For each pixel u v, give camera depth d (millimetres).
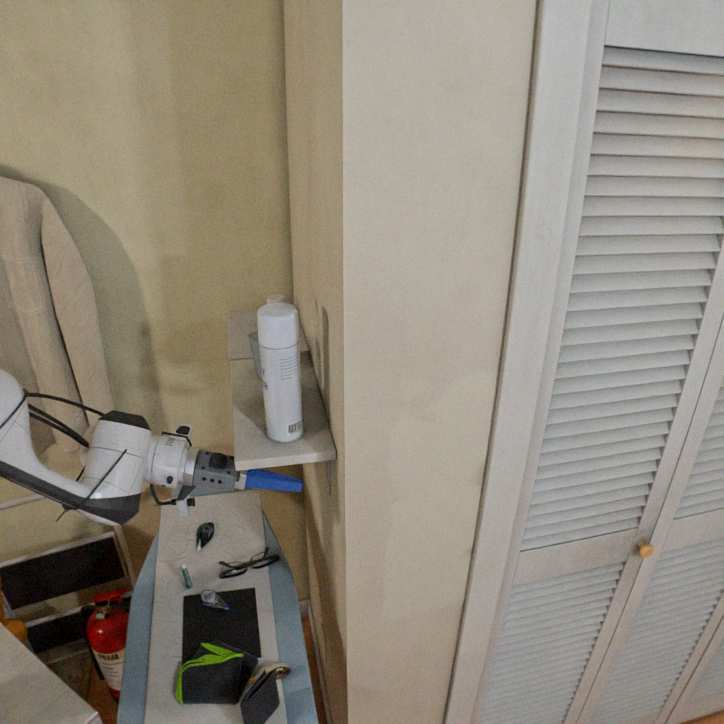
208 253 1507
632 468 1118
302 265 1290
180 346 1610
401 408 895
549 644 1351
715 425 1126
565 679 1452
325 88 785
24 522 1772
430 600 1125
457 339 859
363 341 829
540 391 965
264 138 1402
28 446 798
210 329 1605
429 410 908
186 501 1087
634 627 1412
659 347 985
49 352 1442
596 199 843
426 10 643
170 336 1590
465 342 864
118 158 1350
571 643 1379
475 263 808
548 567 1193
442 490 992
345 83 665
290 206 1465
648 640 1450
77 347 1448
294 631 1165
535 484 1079
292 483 1075
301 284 1349
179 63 1281
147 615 1185
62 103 1265
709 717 1801
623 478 1131
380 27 642
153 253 1476
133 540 1890
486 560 1079
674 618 1434
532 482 1061
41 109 1260
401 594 1098
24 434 791
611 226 860
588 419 1040
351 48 648
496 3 653
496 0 651
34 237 1334
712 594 1424
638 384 1028
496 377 905
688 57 764
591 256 888
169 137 1354
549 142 731
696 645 1528
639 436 1071
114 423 919
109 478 892
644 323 968
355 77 664
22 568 1603
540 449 1026
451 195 756
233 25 1267
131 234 1441
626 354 971
